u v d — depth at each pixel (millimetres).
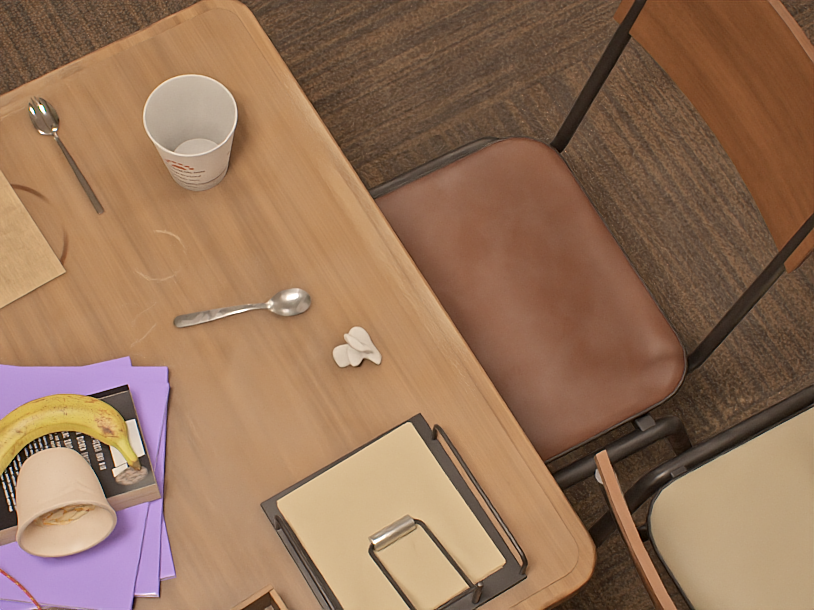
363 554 1615
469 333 2016
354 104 2674
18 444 1568
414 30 2729
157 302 1727
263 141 1801
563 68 2711
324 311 1729
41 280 1729
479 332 2017
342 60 2704
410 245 2065
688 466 2024
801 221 1809
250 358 1707
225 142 1682
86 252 1745
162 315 1721
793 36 1744
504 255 2058
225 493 1653
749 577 1922
